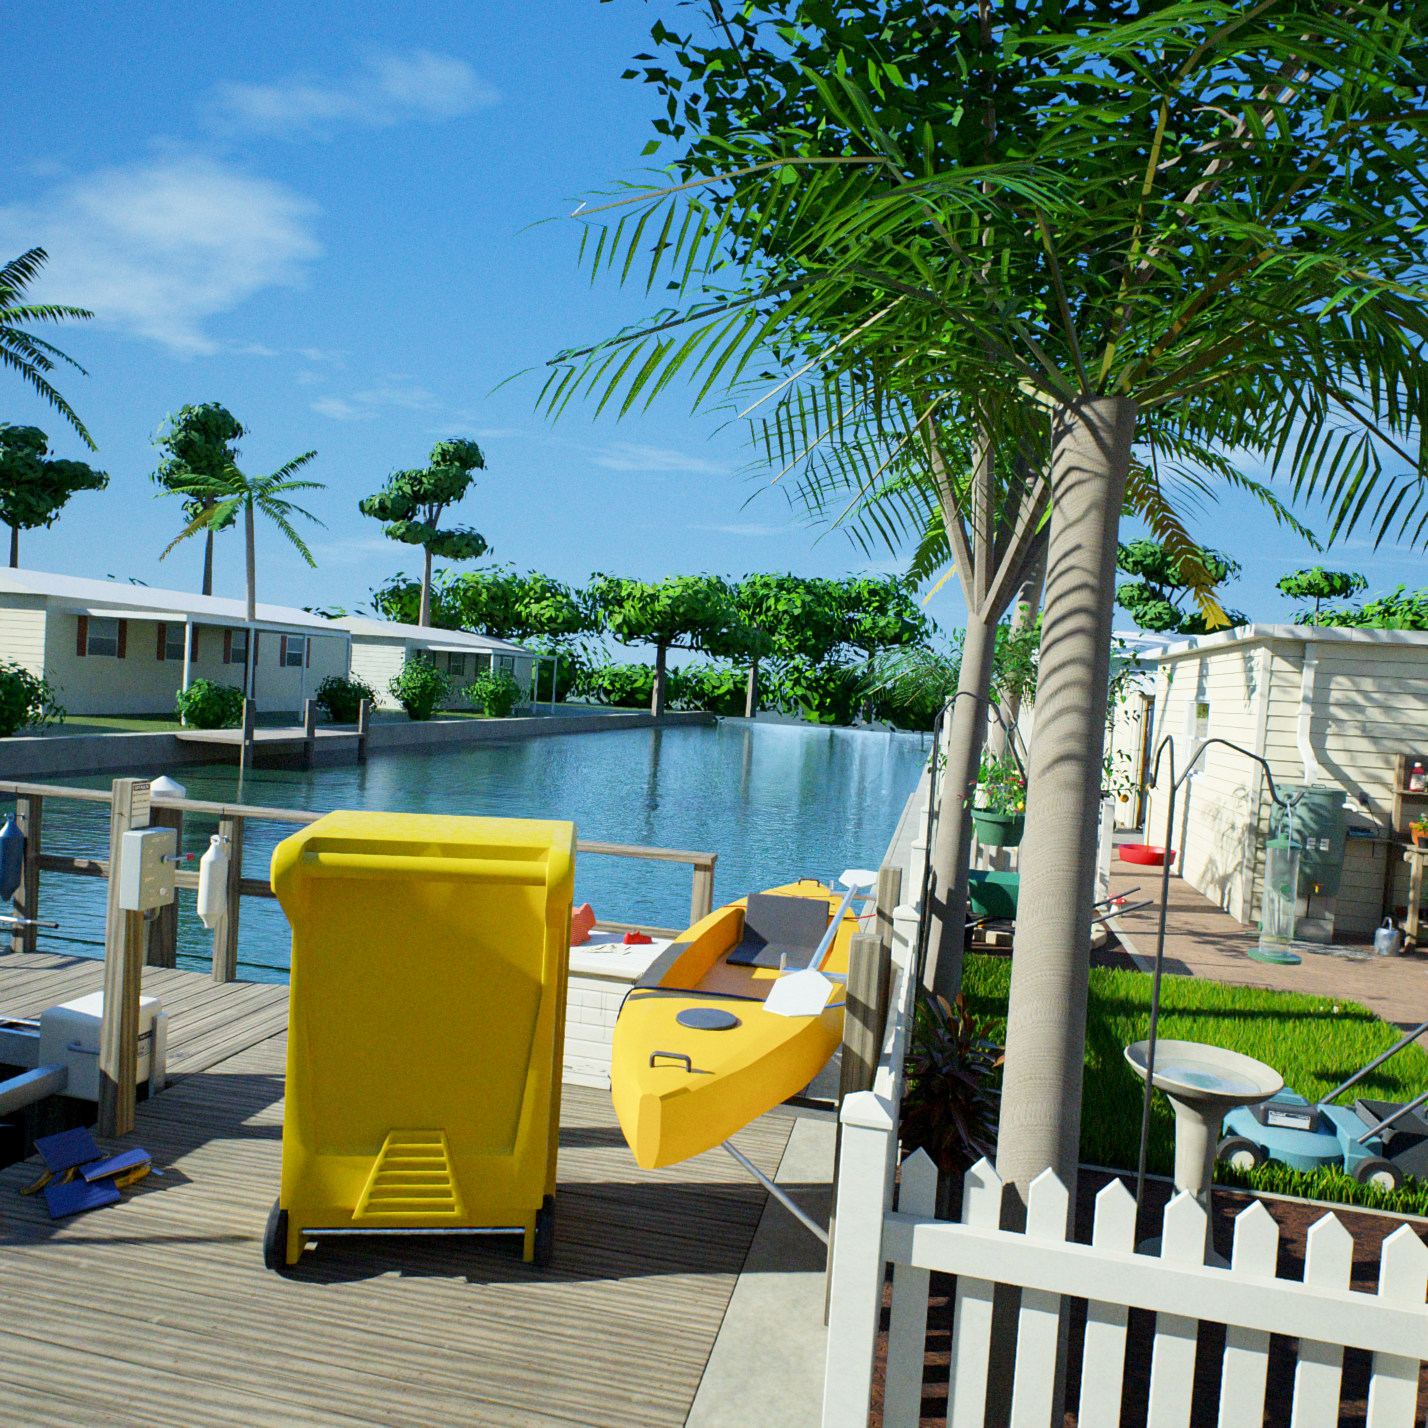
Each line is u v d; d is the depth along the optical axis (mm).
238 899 5634
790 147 5206
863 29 4717
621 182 2273
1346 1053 5498
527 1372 2627
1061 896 2288
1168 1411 1952
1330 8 3179
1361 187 5466
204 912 5427
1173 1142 4164
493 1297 2932
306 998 2929
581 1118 4167
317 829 3018
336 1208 2964
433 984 2980
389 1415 2444
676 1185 3657
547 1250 3025
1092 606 2267
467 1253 3145
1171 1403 1951
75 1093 3946
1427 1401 2745
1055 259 2091
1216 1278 1893
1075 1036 2298
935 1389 2663
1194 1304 1902
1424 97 3749
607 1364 2677
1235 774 9597
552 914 2919
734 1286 3067
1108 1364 1975
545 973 3000
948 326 4334
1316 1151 3983
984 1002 5979
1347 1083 4312
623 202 2357
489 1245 3195
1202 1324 3026
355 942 2944
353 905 2937
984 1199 2019
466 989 2993
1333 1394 1889
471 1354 2690
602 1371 2649
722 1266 3164
